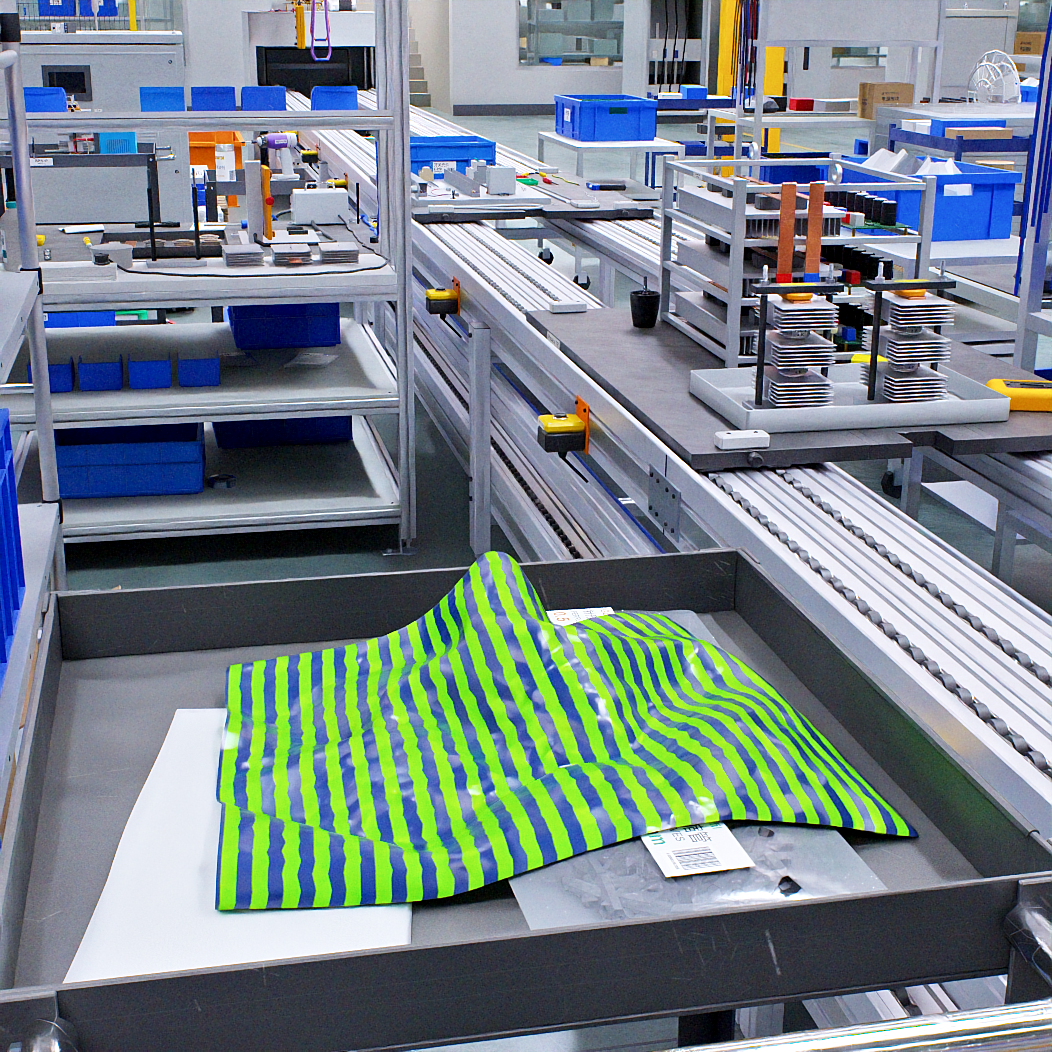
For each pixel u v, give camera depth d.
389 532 4.437
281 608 1.048
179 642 1.040
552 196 5.576
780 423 2.558
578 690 0.861
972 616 1.893
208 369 4.168
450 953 0.644
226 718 0.896
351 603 1.057
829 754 0.863
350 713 0.910
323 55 13.385
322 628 1.058
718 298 3.054
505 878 0.777
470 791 0.826
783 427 2.561
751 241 2.947
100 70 7.061
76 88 7.059
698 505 2.369
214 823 0.818
